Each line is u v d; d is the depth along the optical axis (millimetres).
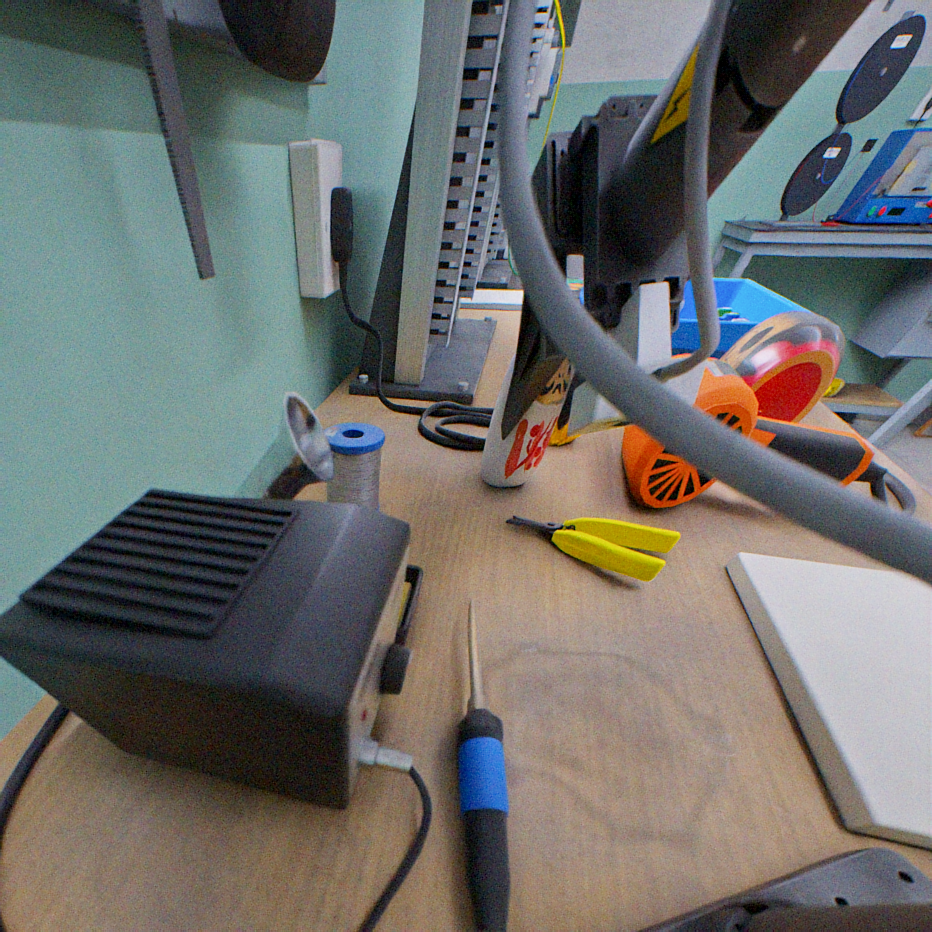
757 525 299
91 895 149
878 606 224
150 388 244
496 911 128
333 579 107
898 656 201
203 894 149
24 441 183
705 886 149
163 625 95
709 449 72
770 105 147
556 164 192
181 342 259
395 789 173
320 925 142
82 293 192
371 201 503
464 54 298
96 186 186
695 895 147
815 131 1822
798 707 193
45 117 161
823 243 1787
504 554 279
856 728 176
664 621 236
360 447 256
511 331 669
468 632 211
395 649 149
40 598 101
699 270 153
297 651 91
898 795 157
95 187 186
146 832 163
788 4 128
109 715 131
